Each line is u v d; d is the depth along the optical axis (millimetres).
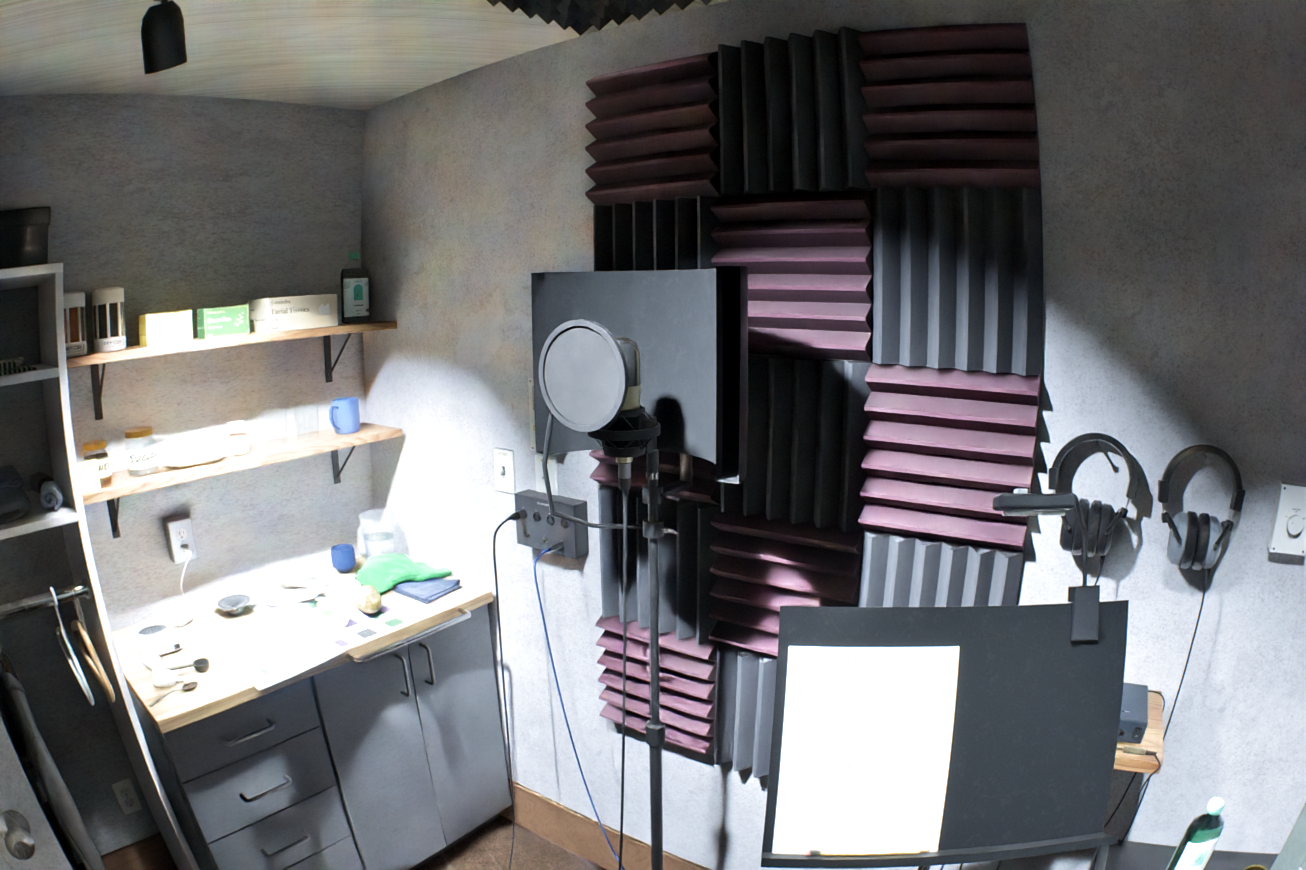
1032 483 1152
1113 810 1096
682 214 1414
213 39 1194
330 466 2095
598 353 1010
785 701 864
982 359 1160
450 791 1878
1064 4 958
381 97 1897
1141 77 913
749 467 1413
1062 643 819
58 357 1094
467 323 1864
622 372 987
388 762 1691
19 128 1125
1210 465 959
